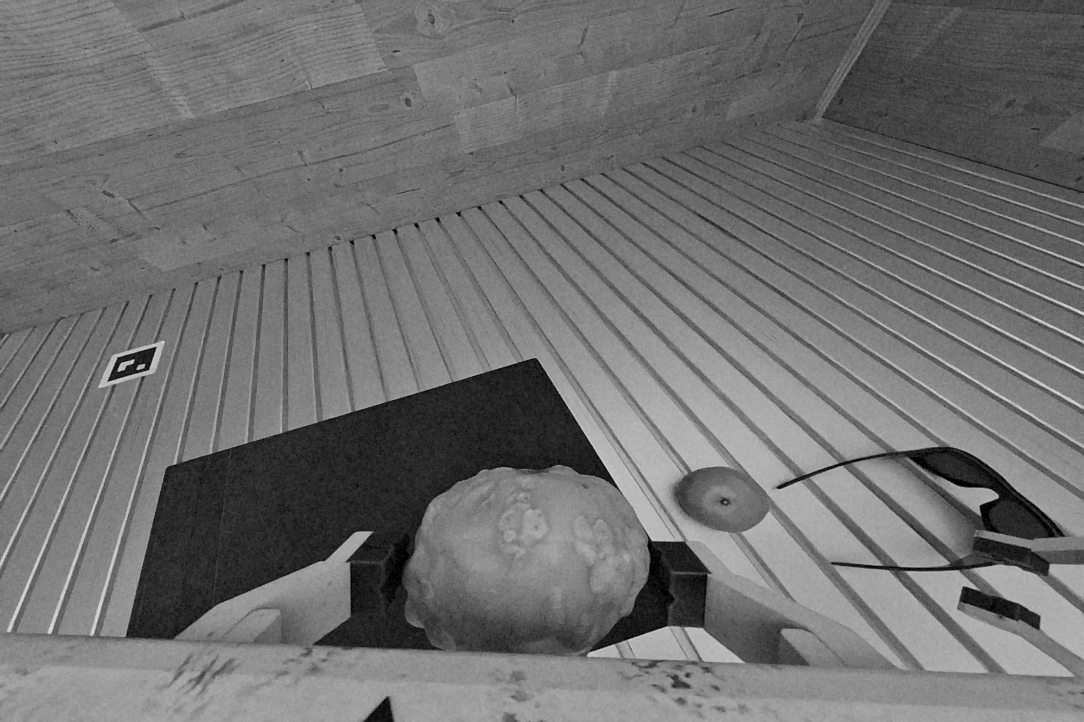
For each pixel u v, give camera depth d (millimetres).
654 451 361
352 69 477
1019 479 302
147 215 563
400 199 661
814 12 578
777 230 544
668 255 544
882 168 605
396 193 648
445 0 444
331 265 670
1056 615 250
